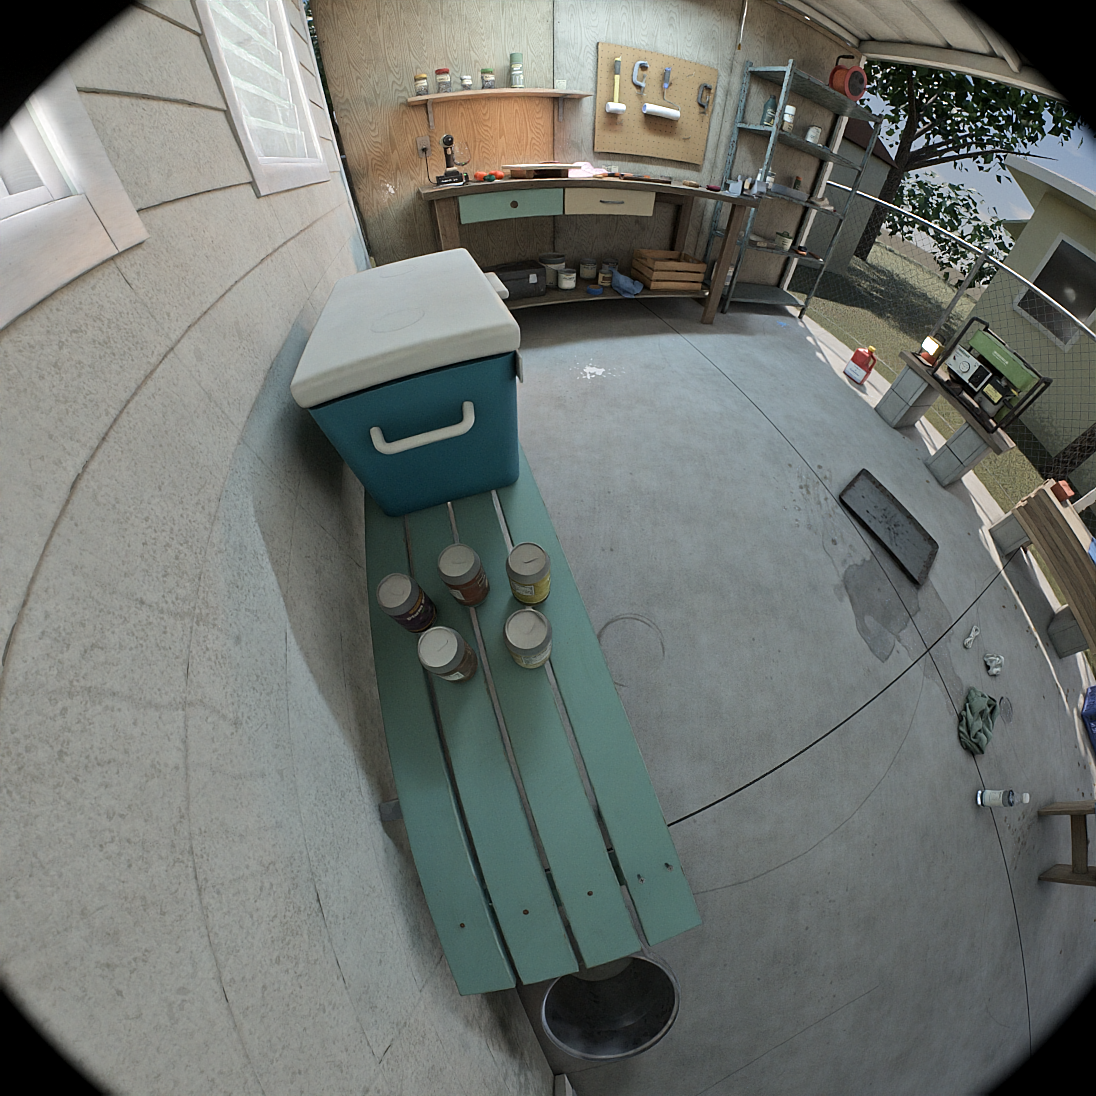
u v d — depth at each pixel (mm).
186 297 242
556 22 620
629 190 1175
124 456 181
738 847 696
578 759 839
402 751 470
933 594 1022
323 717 413
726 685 919
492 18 569
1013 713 725
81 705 110
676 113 1057
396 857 429
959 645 905
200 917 118
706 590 1066
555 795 443
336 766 395
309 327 635
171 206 182
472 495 700
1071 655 772
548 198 1159
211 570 283
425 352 398
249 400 387
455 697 514
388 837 438
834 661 929
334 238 851
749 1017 429
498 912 357
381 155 1061
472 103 949
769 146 1065
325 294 755
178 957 83
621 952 322
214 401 311
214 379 311
